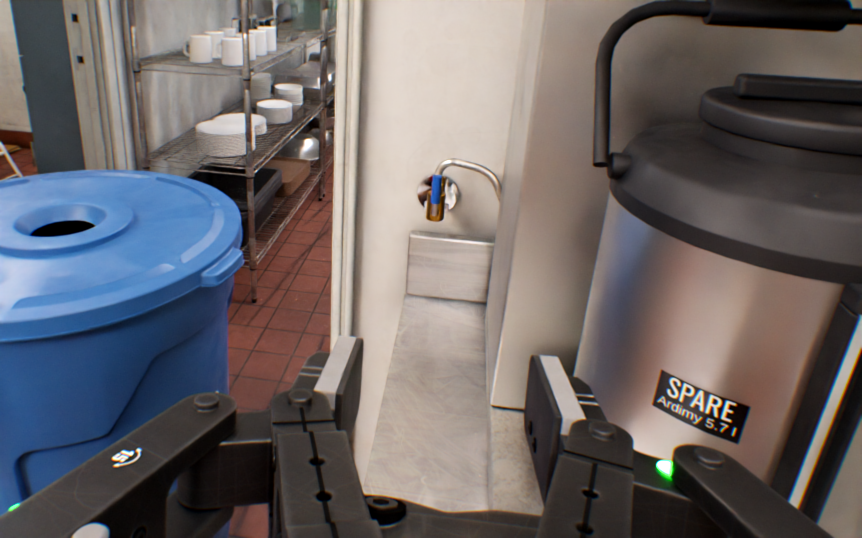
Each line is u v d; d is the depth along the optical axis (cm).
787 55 49.6
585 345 46.5
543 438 14.1
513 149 67.9
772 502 10.3
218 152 241.5
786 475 35.0
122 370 102.3
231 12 324.6
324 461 9.9
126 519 9.6
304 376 15.1
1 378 94.6
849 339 31.1
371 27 82.6
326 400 13.0
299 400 12.6
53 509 9.1
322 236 322.0
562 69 52.6
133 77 234.7
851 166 34.1
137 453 10.6
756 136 35.7
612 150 54.4
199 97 295.4
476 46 81.4
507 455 59.6
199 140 243.6
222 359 130.4
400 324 85.7
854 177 34.0
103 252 110.9
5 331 89.9
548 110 54.0
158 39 250.9
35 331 91.1
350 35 81.9
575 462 10.3
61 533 8.6
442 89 84.1
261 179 296.0
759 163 35.9
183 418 11.9
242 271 282.8
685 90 51.7
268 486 12.4
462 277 90.9
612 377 42.2
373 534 7.9
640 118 53.1
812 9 42.6
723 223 33.8
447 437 65.7
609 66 43.4
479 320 87.6
